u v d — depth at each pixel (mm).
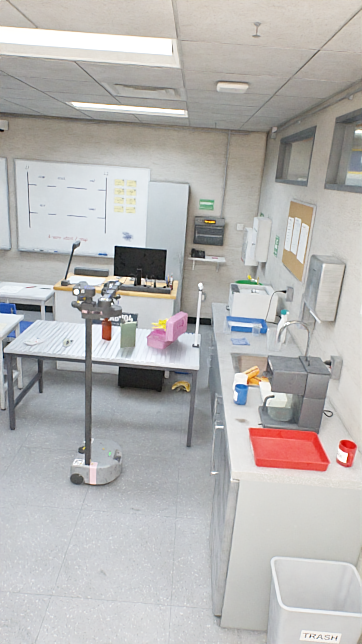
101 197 6021
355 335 2285
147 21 1746
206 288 6385
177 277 5836
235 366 2955
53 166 5917
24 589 2328
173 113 4784
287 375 2136
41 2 1627
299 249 3516
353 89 2614
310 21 1611
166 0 1515
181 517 2884
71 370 4802
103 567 2486
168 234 5662
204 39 1923
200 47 2053
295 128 4103
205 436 3784
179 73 2635
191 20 1693
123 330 3558
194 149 5800
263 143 5748
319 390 2155
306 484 1925
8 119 5765
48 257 6323
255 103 3519
